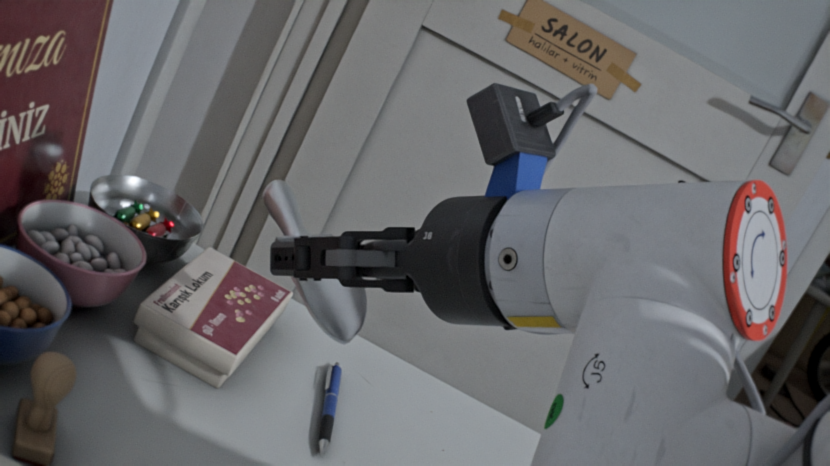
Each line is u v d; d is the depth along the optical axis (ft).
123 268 2.648
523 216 1.814
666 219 1.631
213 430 2.379
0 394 2.112
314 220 6.607
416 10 6.122
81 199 3.077
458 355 6.644
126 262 2.648
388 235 2.058
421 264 1.933
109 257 2.634
